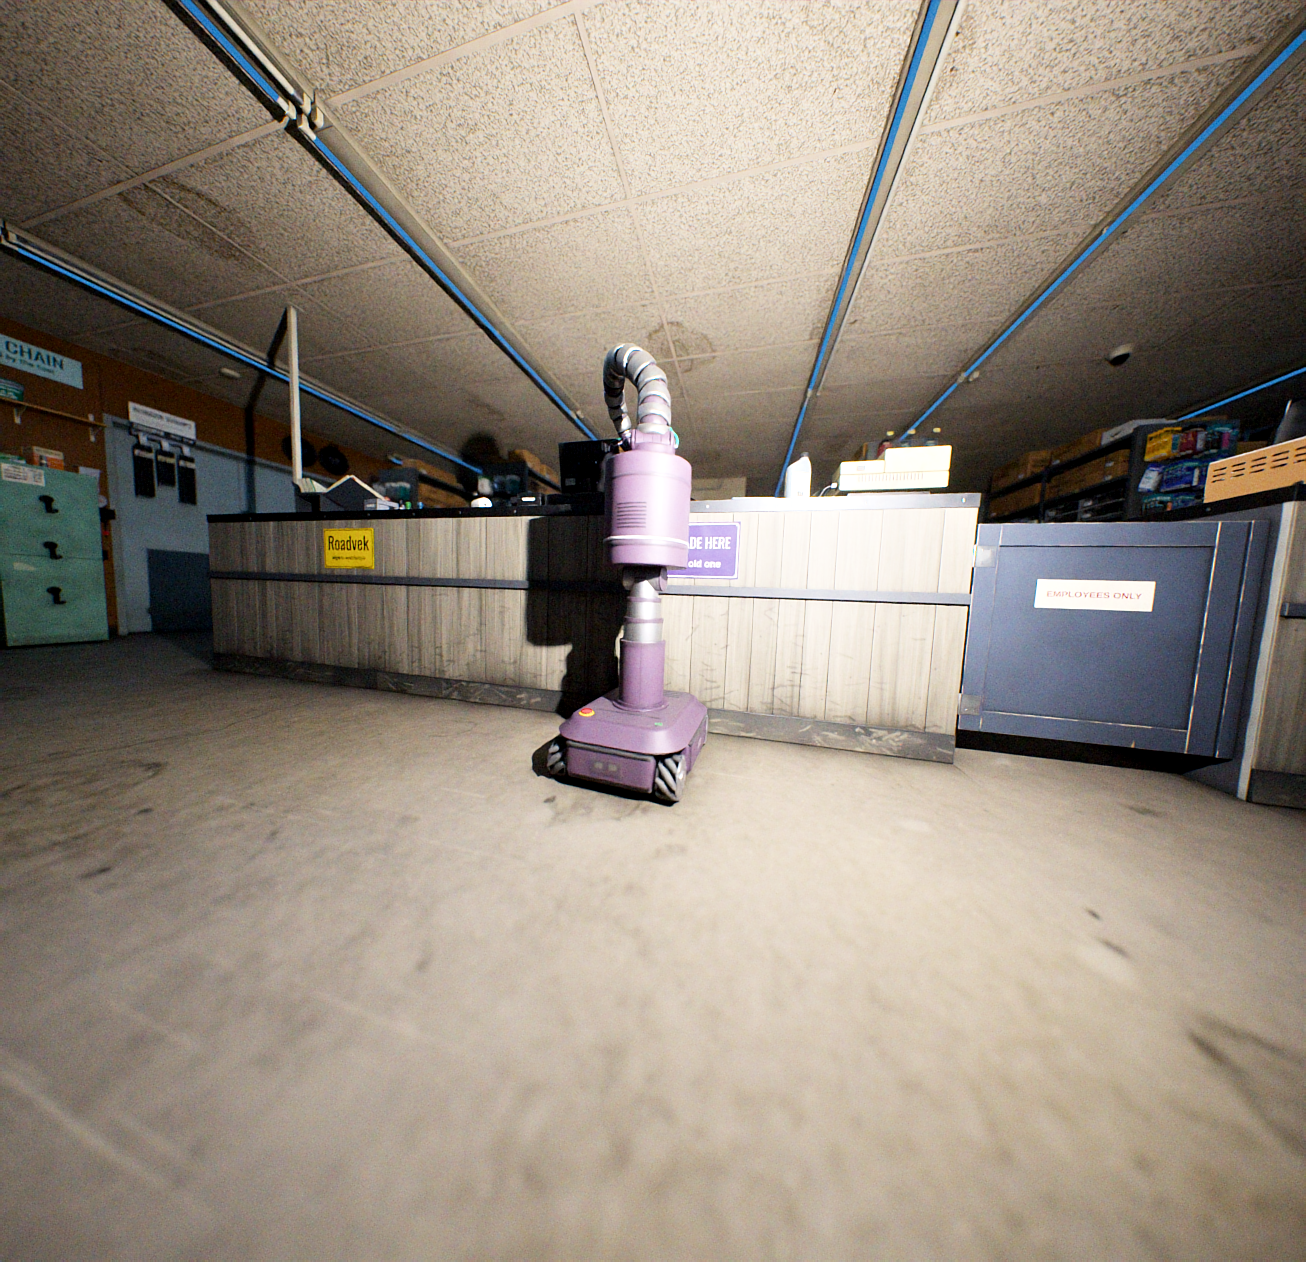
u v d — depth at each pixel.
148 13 1.247
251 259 2.196
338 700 1.735
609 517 1.100
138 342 3.014
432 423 4.301
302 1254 0.303
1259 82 1.251
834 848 0.825
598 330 2.679
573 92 1.409
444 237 2.010
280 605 2.083
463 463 5.407
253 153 1.648
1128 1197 0.348
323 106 1.455
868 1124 0.391
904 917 0.650
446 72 1.367
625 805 0.962
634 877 0.719
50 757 1.101
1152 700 1.187
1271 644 1.071
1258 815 1.028
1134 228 1.829
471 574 1.746
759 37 1.251
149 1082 0.403
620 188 1.735
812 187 1.703
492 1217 0.324
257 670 2.157
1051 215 1.783
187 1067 0.416
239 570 2.150
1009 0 1.156
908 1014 0.497
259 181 1.762
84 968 0.516
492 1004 0.490
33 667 2.128
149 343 3.022
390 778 1.053
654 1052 0.445
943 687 1.283
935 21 1.170
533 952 0.563
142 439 3.375
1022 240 1.909
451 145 1.591
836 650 1.363
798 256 2.048
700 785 1.078
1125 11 1.169
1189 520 1.284
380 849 0.770
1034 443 4.241
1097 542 1.189
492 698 1.753
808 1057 0.446
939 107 1.411
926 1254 0.314
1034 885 0.737
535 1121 0.384
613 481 1.079
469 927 0.600
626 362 1.228
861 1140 0.379
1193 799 1.103
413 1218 0.322
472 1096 0.401
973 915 0.660
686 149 1.573
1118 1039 0.477
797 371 3.069
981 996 0.523
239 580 2.156
